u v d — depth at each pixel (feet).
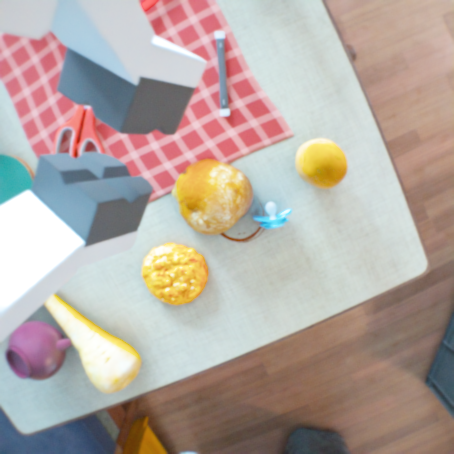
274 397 4.614
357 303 1.769
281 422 4.693
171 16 1.521
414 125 3.923
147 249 1.729
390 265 1.729
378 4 3.673
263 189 1.666
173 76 0.187
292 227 1.699
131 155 1.642
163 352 1.834
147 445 4.250
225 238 1.713
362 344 4.451
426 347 4.456
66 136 1.628
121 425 3.852
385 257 1.721
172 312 1.790
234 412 4.668
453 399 3.934
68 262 0.204
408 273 1.736
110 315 1.799
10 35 1.536
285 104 1.591
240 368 4.533
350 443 4.762
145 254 1.734
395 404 4.630
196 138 1.624
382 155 1.627
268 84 1.575
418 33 3.723
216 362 1.841
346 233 1.701
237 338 1.813
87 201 0.203
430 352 4.471
